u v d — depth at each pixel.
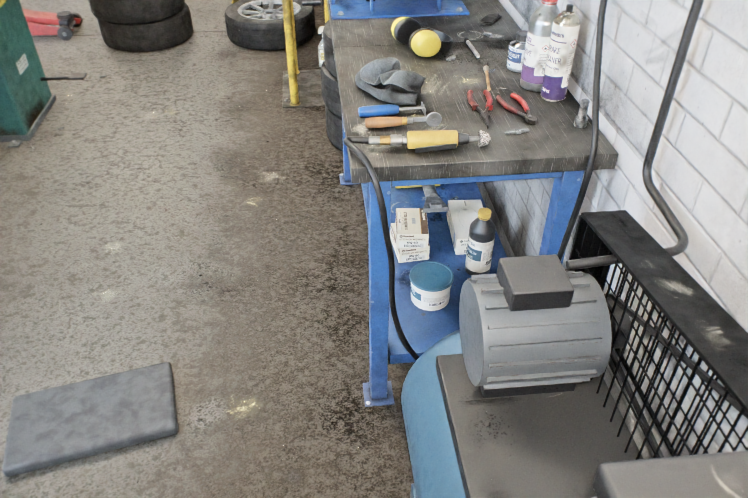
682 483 0.671
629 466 0.686
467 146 1.473
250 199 2.843
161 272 2.456
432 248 2.247
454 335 1.440
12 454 1.791
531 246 2.108
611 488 0.669
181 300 2.334
